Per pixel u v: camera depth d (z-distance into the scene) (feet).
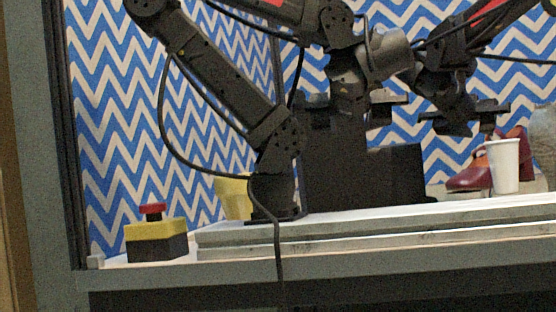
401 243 3.633
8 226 5.903
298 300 3.773
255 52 6.881
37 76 6.492
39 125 6.460
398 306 8.149
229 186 4.848
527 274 3.479
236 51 6.468
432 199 5.126
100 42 4.510
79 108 4.247
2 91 5.984
